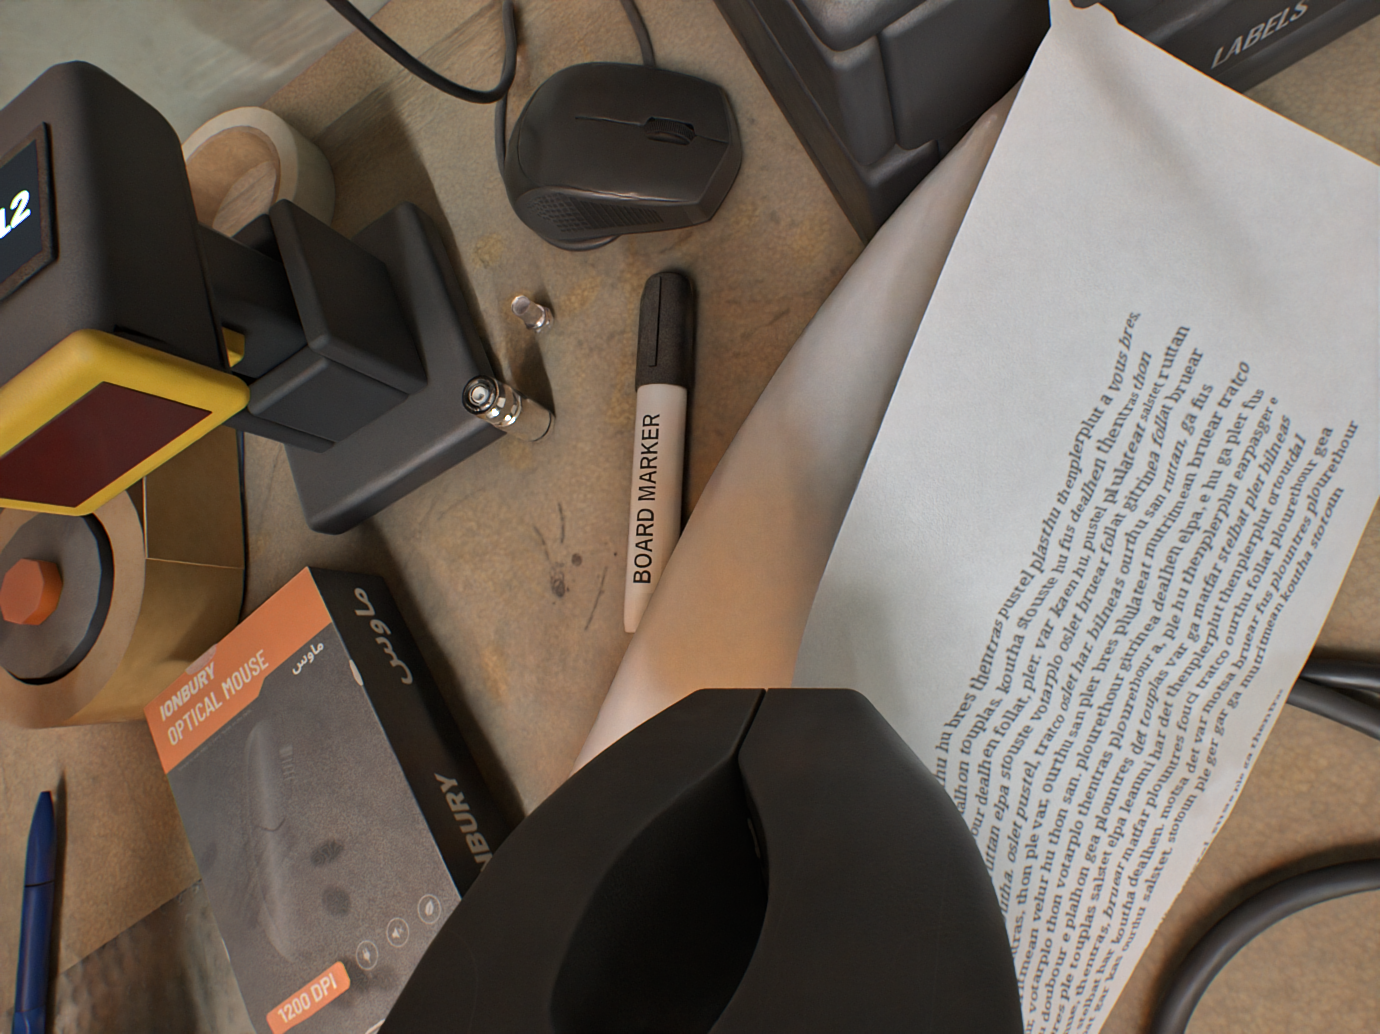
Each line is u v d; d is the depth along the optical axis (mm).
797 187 319
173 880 360
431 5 411
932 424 162
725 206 328
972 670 169
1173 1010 220
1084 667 174
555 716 311
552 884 98
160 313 207
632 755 124
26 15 367
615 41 365
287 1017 276
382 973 266
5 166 217
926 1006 75
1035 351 168
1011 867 169
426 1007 85
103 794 385
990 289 166
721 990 123
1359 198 176
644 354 305
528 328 342
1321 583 185
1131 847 179
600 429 328
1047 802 174
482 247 368
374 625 322
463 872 271
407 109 402
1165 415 174
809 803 105
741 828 124
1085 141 170
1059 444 169
